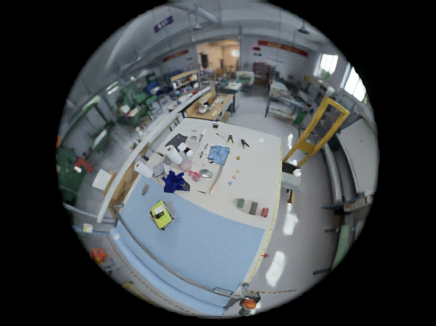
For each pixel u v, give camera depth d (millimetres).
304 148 1022
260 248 525
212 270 440
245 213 730
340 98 950
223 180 932
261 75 5076
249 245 558
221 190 875
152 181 970
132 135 3156
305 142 947
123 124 4026
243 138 1236
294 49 2323
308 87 2805
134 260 361
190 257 517
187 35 2675
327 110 1831
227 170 991
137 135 3069
